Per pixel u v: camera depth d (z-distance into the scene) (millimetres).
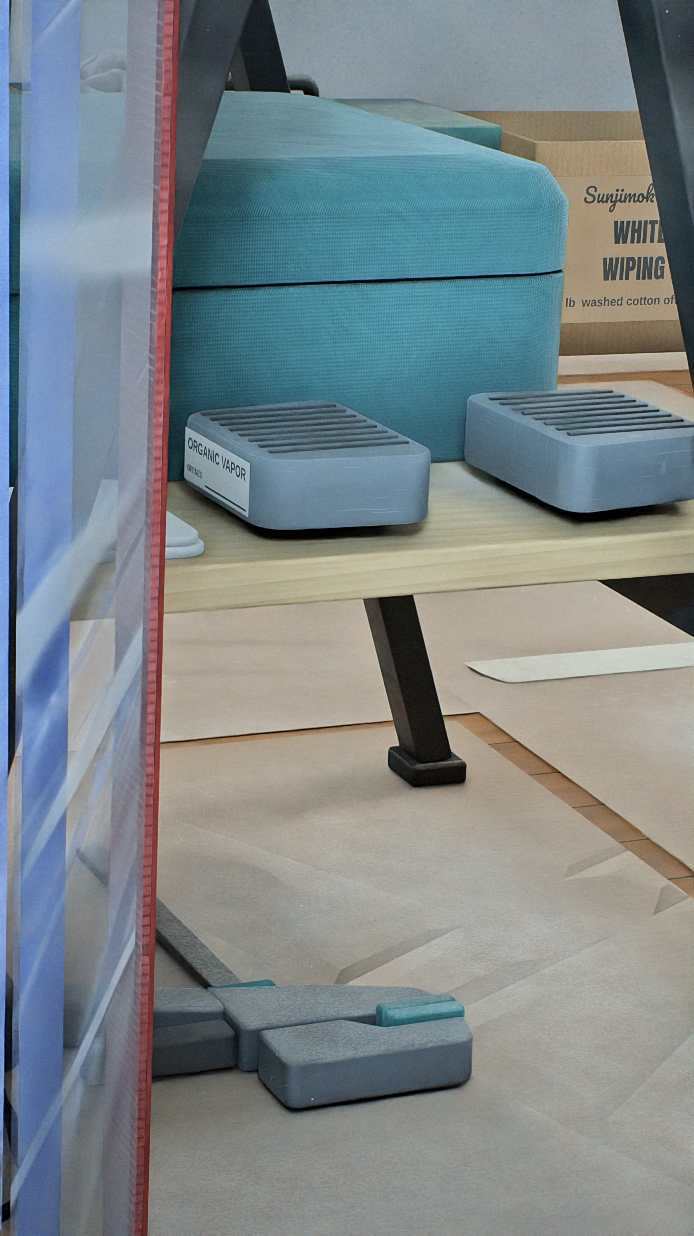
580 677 1893
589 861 1580
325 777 1691
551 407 1227
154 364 767
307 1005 1318
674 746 1768
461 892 1529
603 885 1547
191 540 1116
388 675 1673
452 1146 1249
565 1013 1387
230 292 1211
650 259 2917
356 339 1243
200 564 1107
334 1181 1214
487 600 2060
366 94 3384
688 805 1669
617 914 1509
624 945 1470
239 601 1115
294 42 3330
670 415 1220
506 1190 1213
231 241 1204
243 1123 1261
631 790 1689
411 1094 1296
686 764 1737
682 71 1074
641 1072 1328
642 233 2905
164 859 1555
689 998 1410
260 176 1214
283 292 1221
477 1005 1391
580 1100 1298
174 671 1871
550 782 1703
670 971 1441
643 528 1188
